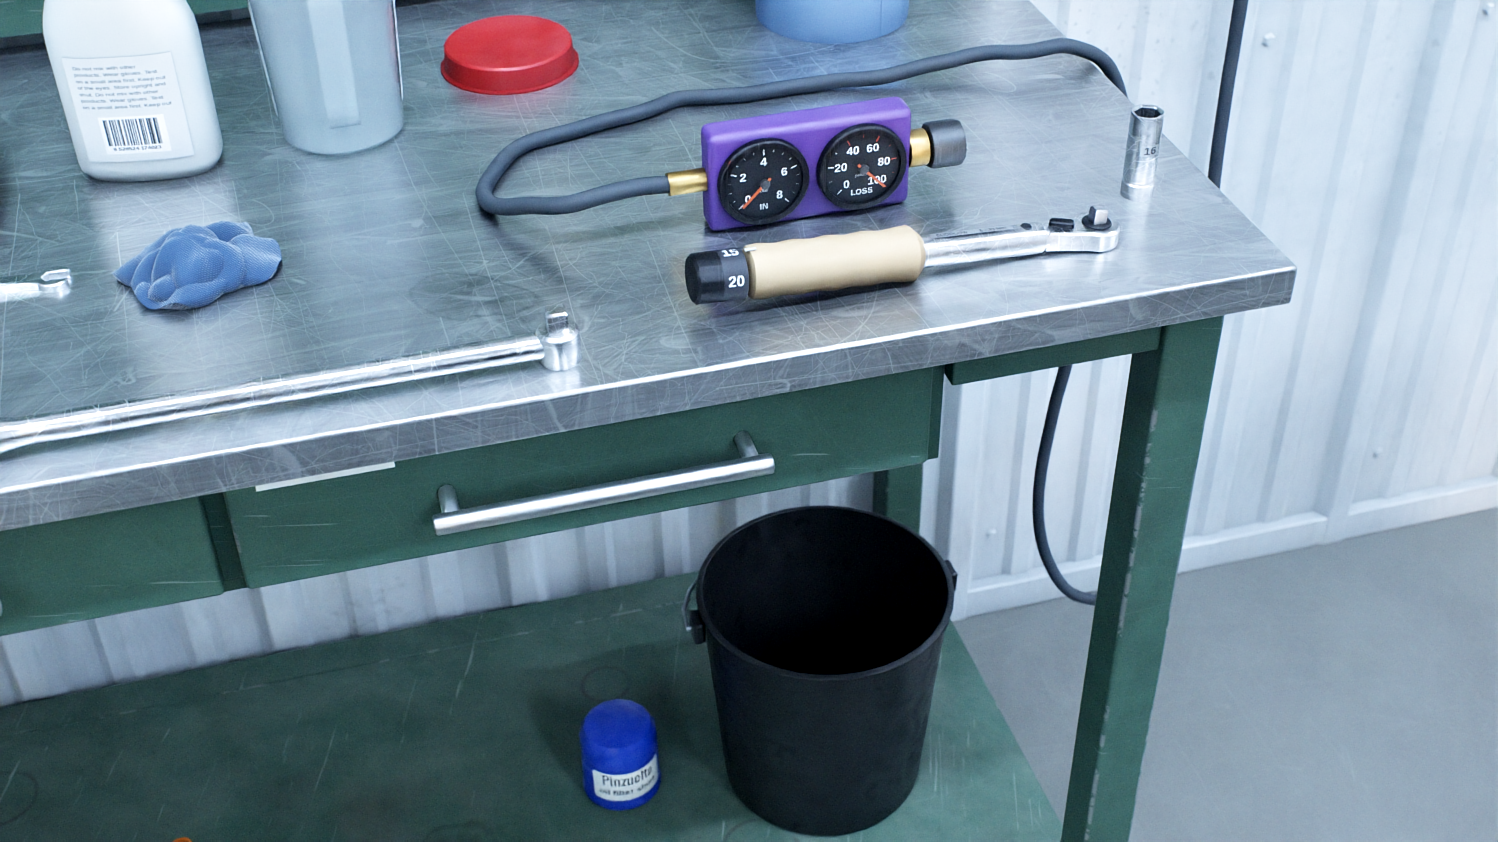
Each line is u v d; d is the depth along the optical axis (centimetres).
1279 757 199.5
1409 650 212.8
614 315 111.6
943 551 211.4
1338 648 213.3
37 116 135.1
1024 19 146.3
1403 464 225.6
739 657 154.7
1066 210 121.1
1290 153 190.4
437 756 177.7
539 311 112.1
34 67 142.1
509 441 110.3
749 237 119.0
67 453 101.0
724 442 115.1
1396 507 228.3
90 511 100.8
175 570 109.2
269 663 188.8
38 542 105.3
